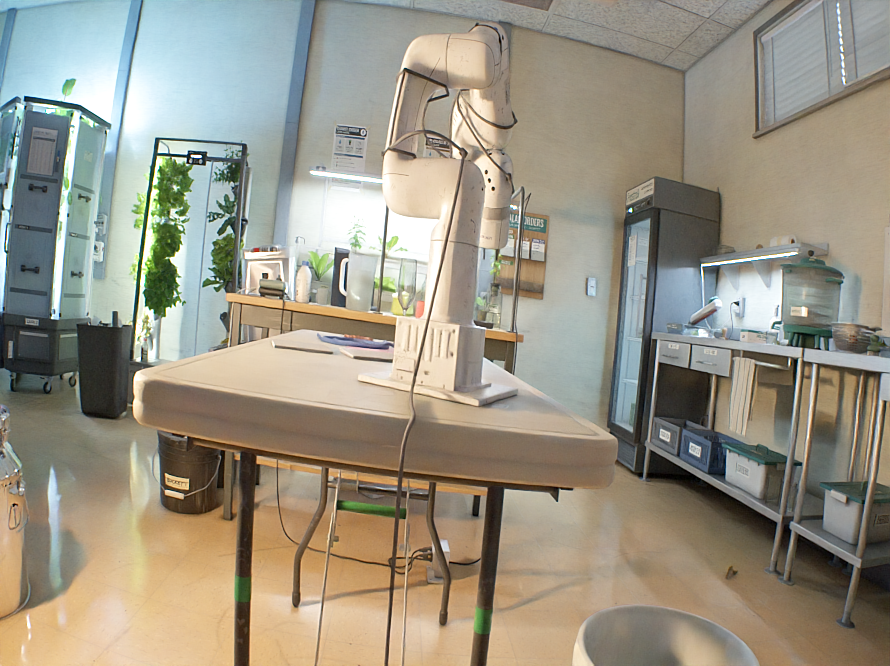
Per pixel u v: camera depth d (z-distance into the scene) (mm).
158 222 3758
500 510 722
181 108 4427
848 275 2502
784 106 3212
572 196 4653
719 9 3564
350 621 1666
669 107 4698
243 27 4448
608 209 4675
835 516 1942
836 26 2597
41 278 3362
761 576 2209
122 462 2586
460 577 2097
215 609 1556
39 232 3331
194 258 4462
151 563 1713
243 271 3147
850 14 2439
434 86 913
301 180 4509
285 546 2115
